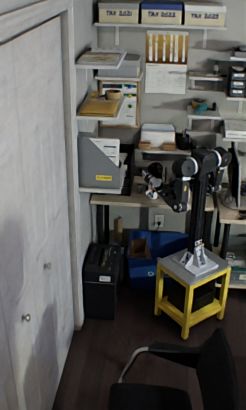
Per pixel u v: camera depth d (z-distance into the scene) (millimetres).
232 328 3259
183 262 3100
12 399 1896
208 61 3224
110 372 2915
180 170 2676
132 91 3380
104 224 3828
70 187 2734
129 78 3128
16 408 1956
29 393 2161
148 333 3221
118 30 3194
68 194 2757
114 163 2752
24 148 1878
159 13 2891
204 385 1999
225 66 3225
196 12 2860
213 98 3341
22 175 1876
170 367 2951
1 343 1733
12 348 1869
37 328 2245
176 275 3019
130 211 3848
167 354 2199
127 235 3957
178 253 3225
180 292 3212
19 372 1980
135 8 2887
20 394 2008
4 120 1649
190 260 3071
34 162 2038
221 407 1764
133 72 3116
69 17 2316
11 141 1717
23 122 1841
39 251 2231
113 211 3867
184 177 2695
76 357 3023
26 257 2001
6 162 1701
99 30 3214
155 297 3295
